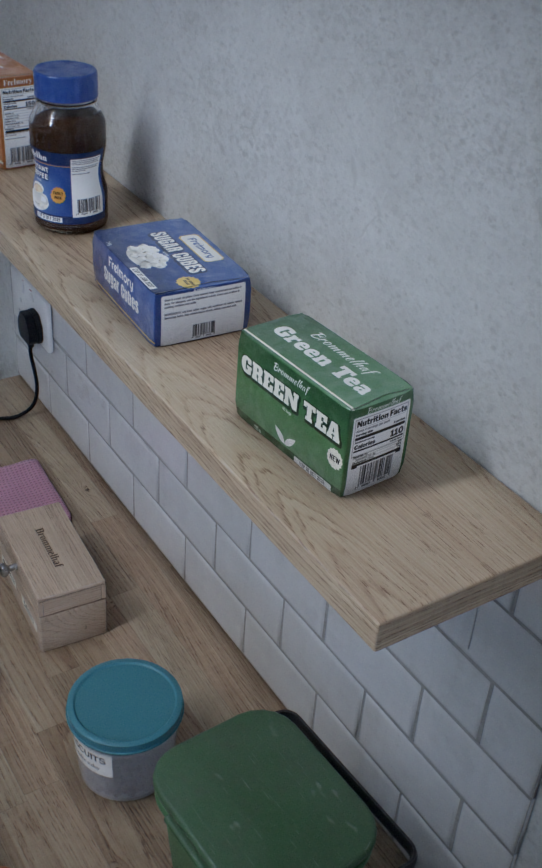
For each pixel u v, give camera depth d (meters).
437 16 0.751
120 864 1.071
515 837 0.919
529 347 0.758
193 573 1.386
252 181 1.022
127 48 1.174
